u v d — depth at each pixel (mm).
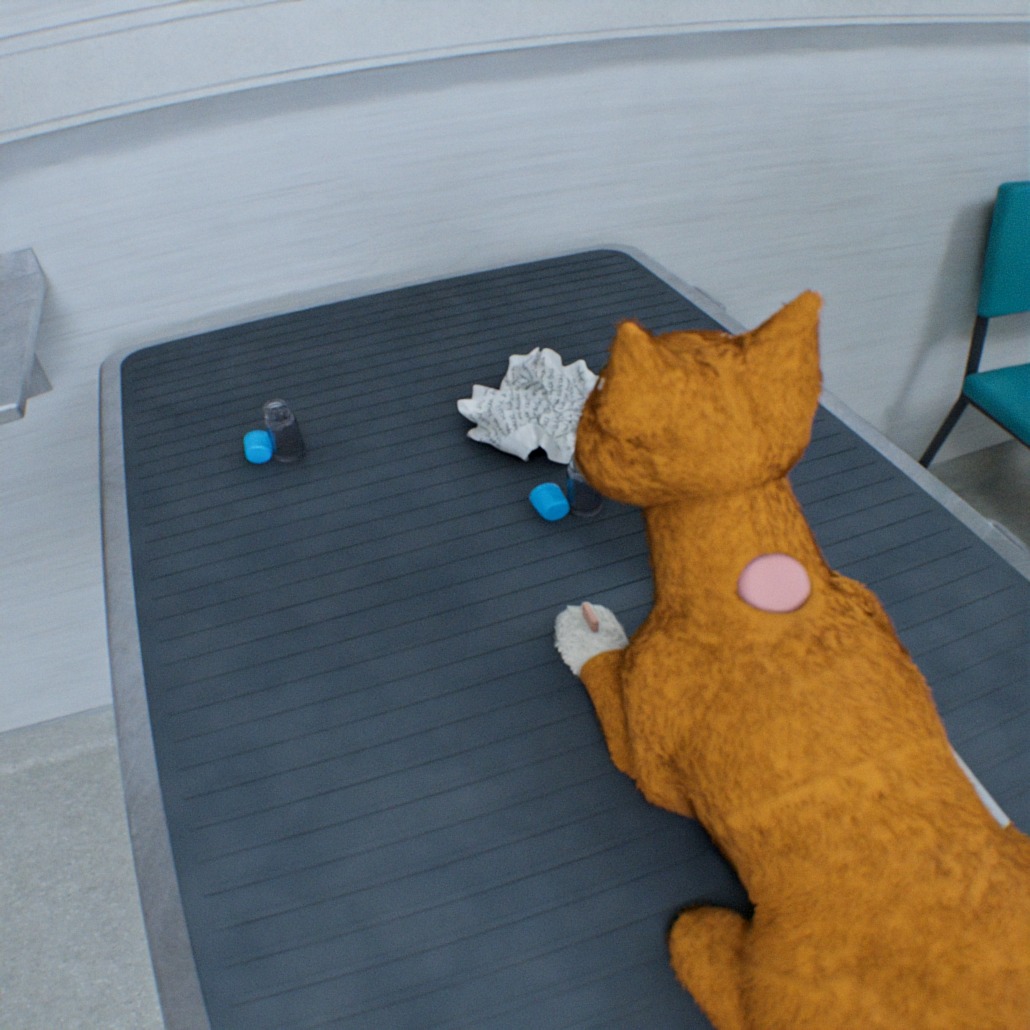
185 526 620
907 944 277
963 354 1475
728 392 352
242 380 774
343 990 360
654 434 351
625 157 972
